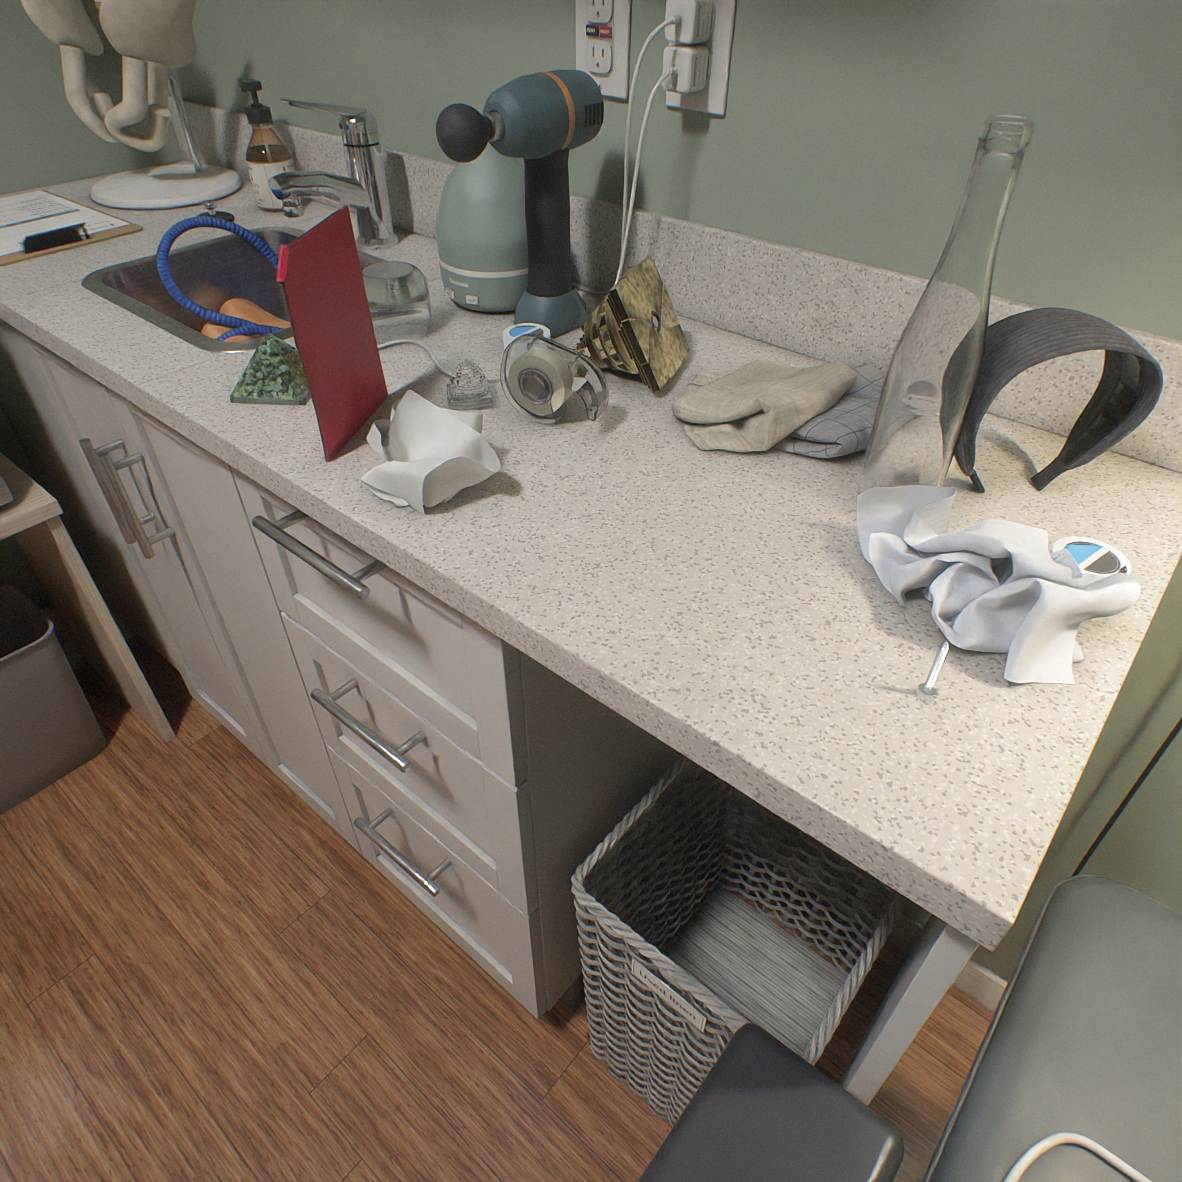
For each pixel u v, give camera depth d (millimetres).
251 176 1182
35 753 1413
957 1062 1128
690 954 1236
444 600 582
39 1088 1096
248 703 1234
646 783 991
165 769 1499
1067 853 959
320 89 1137
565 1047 1139
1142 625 526
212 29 1227
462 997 1190
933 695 473
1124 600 465
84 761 1501
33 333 912
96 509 1320
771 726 460
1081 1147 526
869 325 776
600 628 521
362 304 694
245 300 1116
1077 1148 525
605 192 913
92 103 1313
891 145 697
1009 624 496
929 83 655
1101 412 623
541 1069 1118
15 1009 1173
